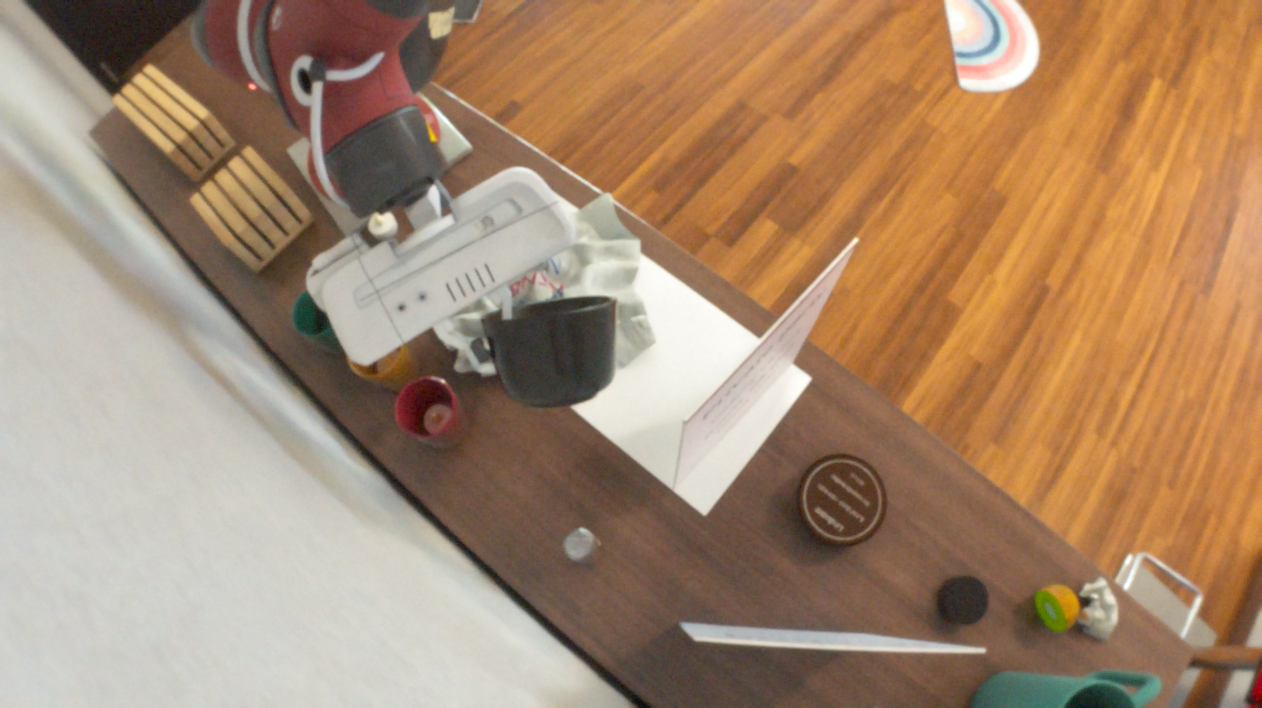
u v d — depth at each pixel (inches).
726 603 28.26
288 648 8.69
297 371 32.22
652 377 31.60
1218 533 61.38
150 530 8.08
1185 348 68.66
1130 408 66.51
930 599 27.95
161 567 7.55
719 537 29.19
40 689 4.12
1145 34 86.14
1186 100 81.63
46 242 13.91
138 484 8.87
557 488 30.07
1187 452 64.57
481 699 13.49
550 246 19.22
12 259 10.90
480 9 87.68
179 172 36.91
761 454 30.33
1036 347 69.15
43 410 7.85
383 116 16.72
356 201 17.44
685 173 77.09
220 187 36.29
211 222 31.51
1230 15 89.06
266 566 10.61
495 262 19.06
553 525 29.53
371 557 16.85
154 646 6.04
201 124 36.30
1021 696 22.71
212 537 9.70
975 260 72.76
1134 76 82.89
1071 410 66.68
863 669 27.11
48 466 6.91
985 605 26.89
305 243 34.67
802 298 19.91
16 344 8.50
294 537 13.16
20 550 5.24
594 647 27.79
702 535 29.24
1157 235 73.77
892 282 72.00
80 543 6.32
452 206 18.35
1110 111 80.44
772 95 80.86
